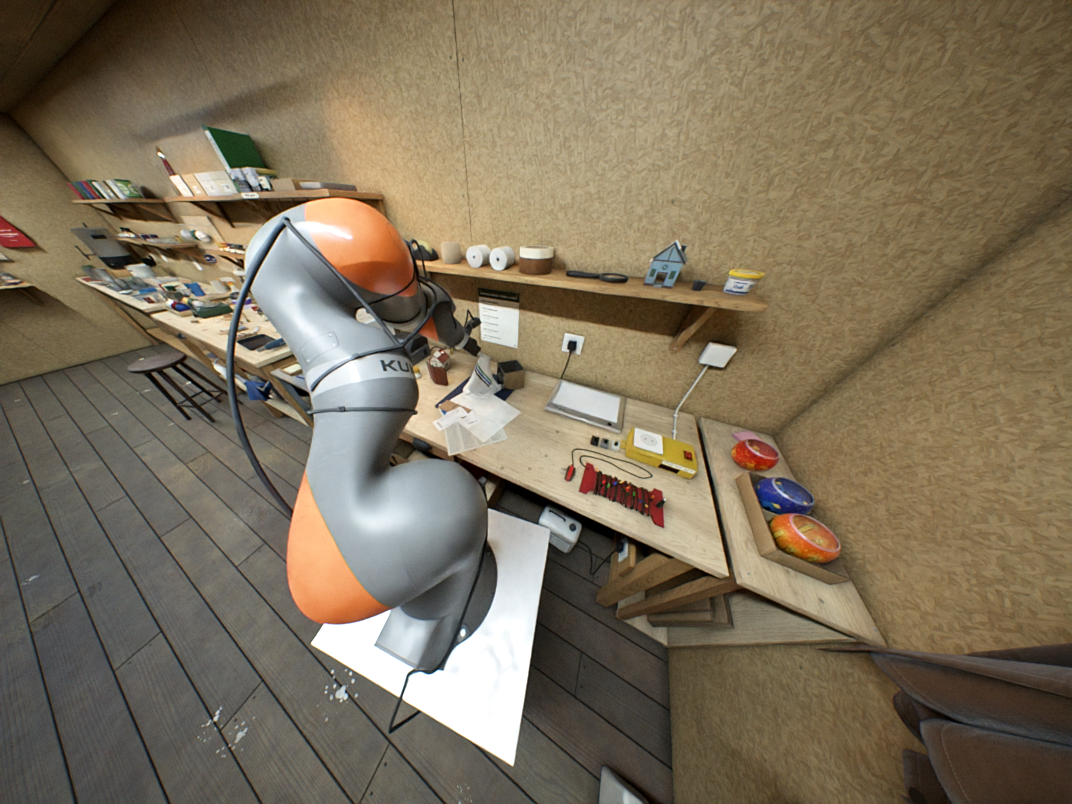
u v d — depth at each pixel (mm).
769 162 505
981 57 364
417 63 668
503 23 556
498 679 434
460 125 707
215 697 899
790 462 730
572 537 1162
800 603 470
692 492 657
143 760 795
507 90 619
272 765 790
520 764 796
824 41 409
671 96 511
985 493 380
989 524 368
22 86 1670
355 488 253
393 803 741
